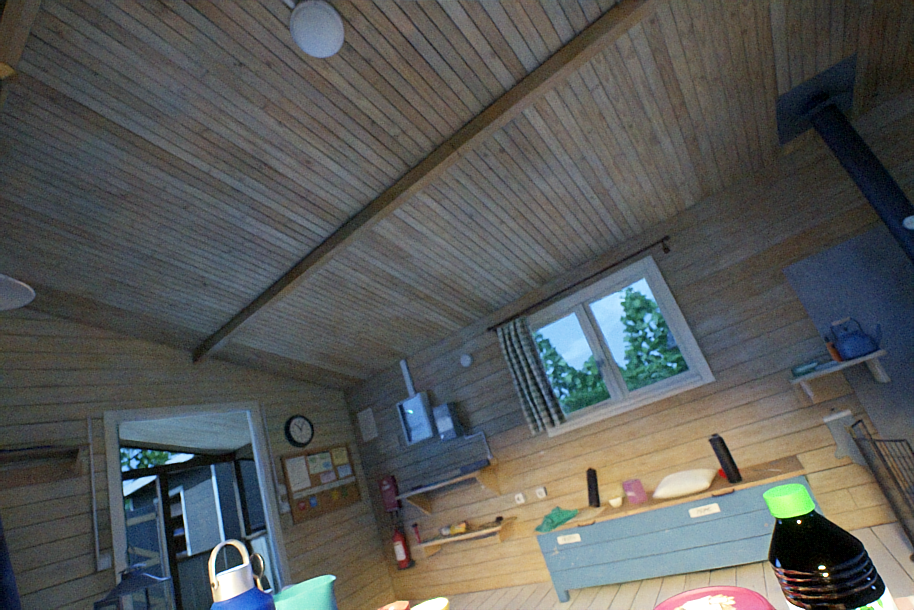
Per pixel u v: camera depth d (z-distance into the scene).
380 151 2.053
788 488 0.310
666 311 2.806
